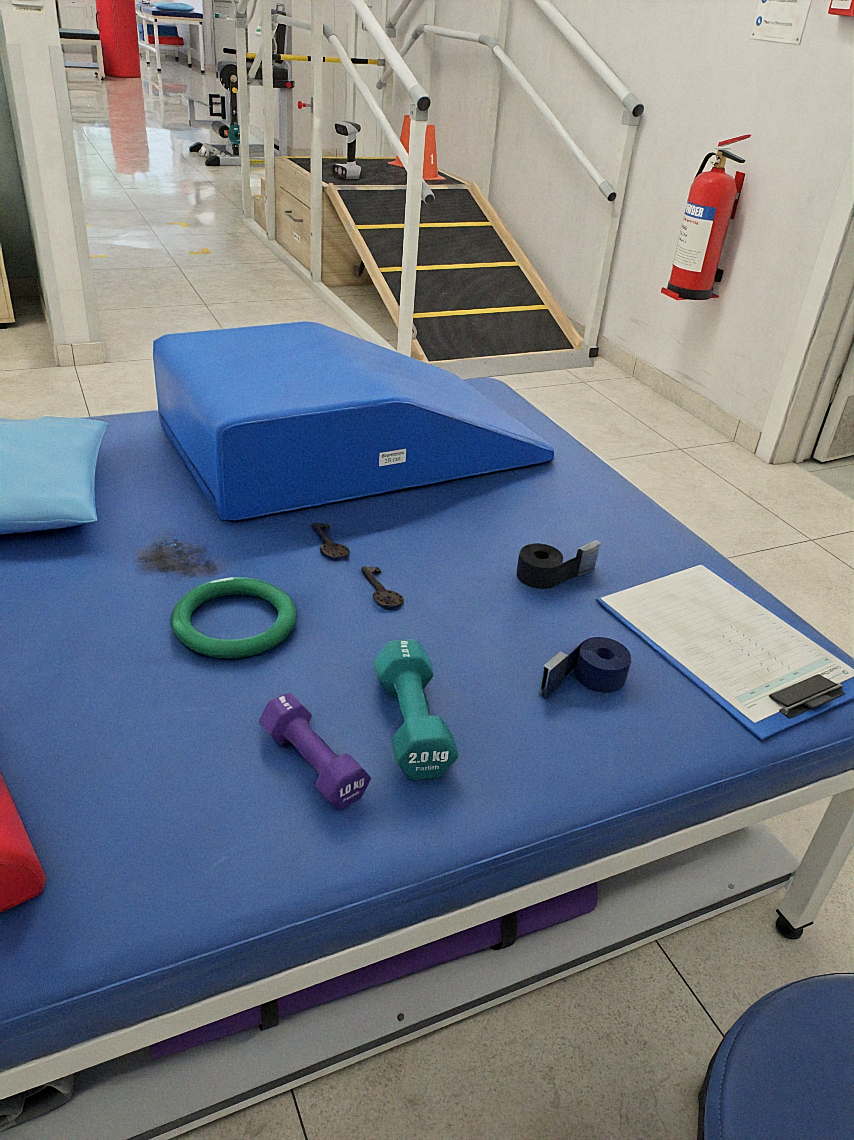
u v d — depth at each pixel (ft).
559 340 11.776
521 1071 3.964
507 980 3.888
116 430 5.380
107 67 35.168
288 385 4.674
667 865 4.471
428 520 4.767
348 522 4.683
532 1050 4.047
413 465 4.932
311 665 3.689
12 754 3.171
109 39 34.535
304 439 4.503
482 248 12.725
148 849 2.870
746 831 4.695
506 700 3.601
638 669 3.830
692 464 9.351
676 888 4.359
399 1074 3.914
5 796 2.798
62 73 8.783
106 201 17.341
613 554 4.613
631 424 10.115
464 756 3.320
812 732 3.587
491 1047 4.044
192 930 2.646
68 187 9.347
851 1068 2.439
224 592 4.011
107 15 34.073
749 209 9.196
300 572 4.262
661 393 10.932
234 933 2.664
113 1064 3.471
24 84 8.704
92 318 10.149
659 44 9.982
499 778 3.241
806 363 8.863
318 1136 3.681
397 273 11.910
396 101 16.498
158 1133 3.313
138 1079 3.431
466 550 4.538
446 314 11.587
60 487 4.307
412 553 4.474
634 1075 3.987
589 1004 4.252
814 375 8.995
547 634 3.997
